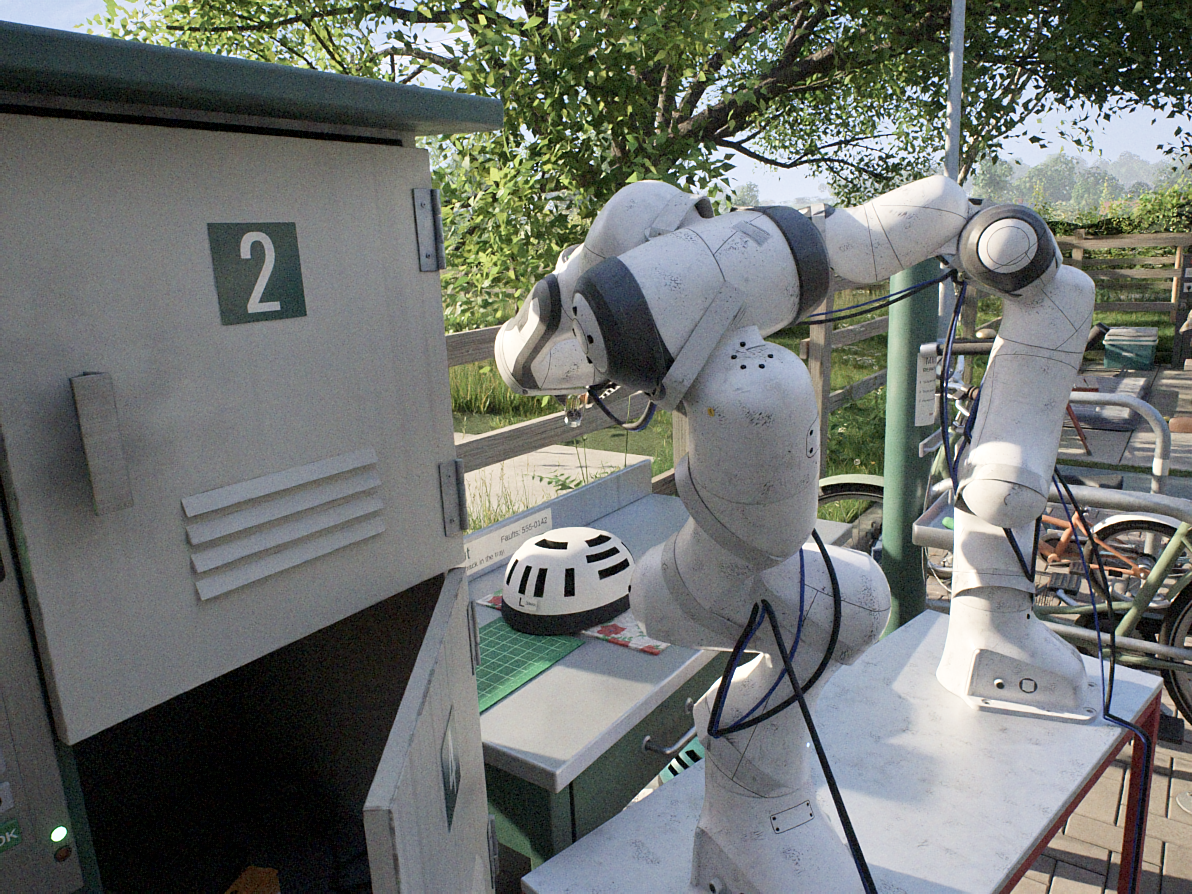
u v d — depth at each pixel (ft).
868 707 4.056
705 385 2.128
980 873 2.978
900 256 3.811
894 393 5.998
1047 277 3.516
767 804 2.738
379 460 2.503
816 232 2.192
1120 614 7.580
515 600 4.352
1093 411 19.854
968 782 3.470
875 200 3.868
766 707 2.666
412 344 2.566
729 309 2.095
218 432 2.079
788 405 2.059
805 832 2.741
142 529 1.948
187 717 3.724
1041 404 3.690
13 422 1.714
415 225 2.531
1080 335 3.628
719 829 2.825
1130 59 27.046
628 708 3.583
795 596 2.570
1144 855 6.397
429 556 2.708
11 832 1.819
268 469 2.202
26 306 1.713
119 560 1.912
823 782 3.518
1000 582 3.888
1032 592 3.883
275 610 2.259
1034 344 3.656
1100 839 6.587
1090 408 20.188
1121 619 7.542
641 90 17.732
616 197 2.412
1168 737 6.893
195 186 1.974
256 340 2.139
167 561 2.004
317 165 2.236
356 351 2.397
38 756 1.866
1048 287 3.605
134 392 1.904
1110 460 16.949
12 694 1.812
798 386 2.075
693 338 2.098
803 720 2.711
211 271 2.025
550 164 16.704
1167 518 9.722
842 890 2.648
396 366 2.522
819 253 2.181
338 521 2.377
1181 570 11.216
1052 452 3.709
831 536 5.498
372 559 2.517
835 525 5.702
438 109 2.308
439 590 2.896
